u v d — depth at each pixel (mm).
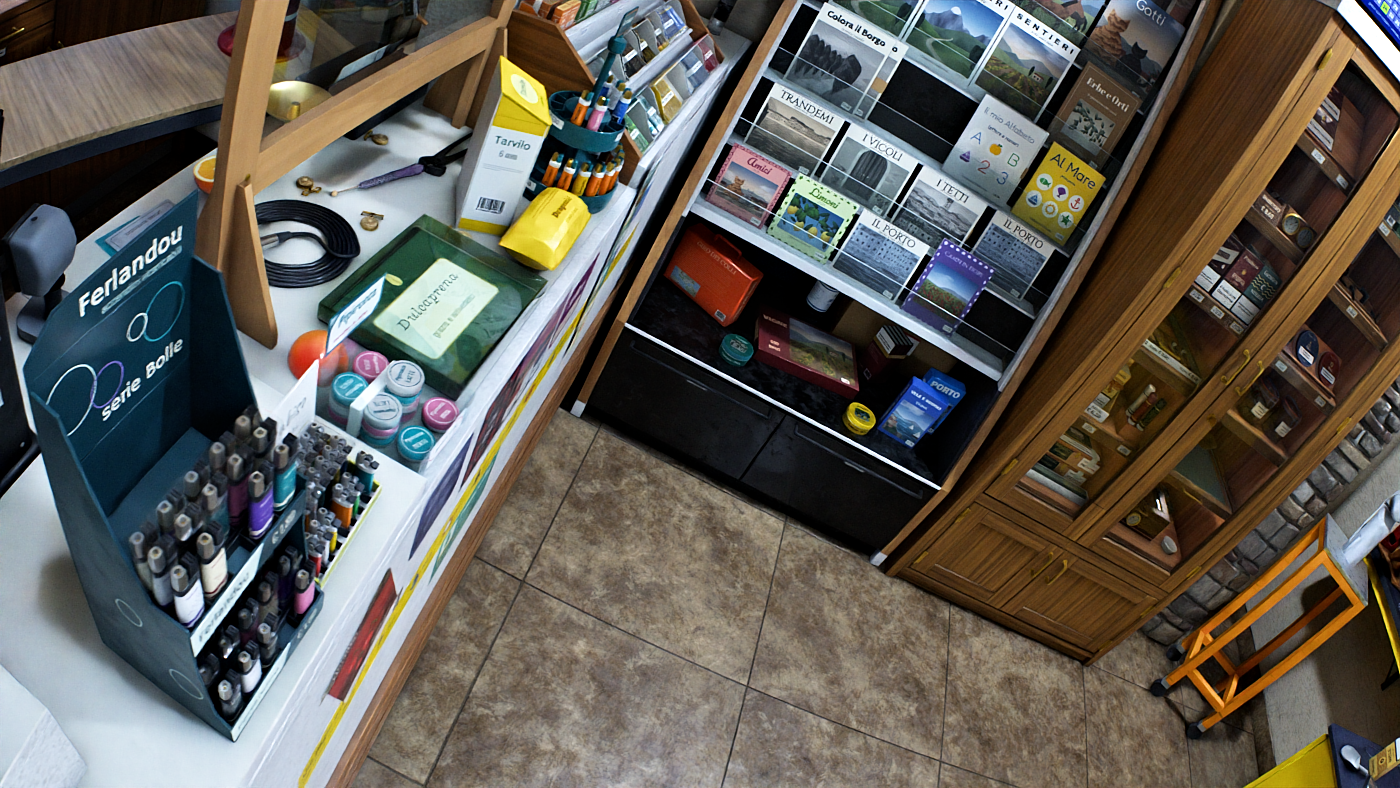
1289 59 1451
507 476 1701
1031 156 2088
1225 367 1880
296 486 581
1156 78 2002
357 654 866
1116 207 2054
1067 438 2328
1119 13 1941
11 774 336
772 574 2389
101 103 1174
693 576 2266
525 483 2251
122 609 471
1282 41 1498
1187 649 2968
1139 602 2411
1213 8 1833
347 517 729
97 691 513
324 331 913
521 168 1159
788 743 1989
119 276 403
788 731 2016
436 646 1794
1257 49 1613
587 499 2304
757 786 1863
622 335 2307
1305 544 2385
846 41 2046
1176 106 1985
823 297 2597
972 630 2550
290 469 544
